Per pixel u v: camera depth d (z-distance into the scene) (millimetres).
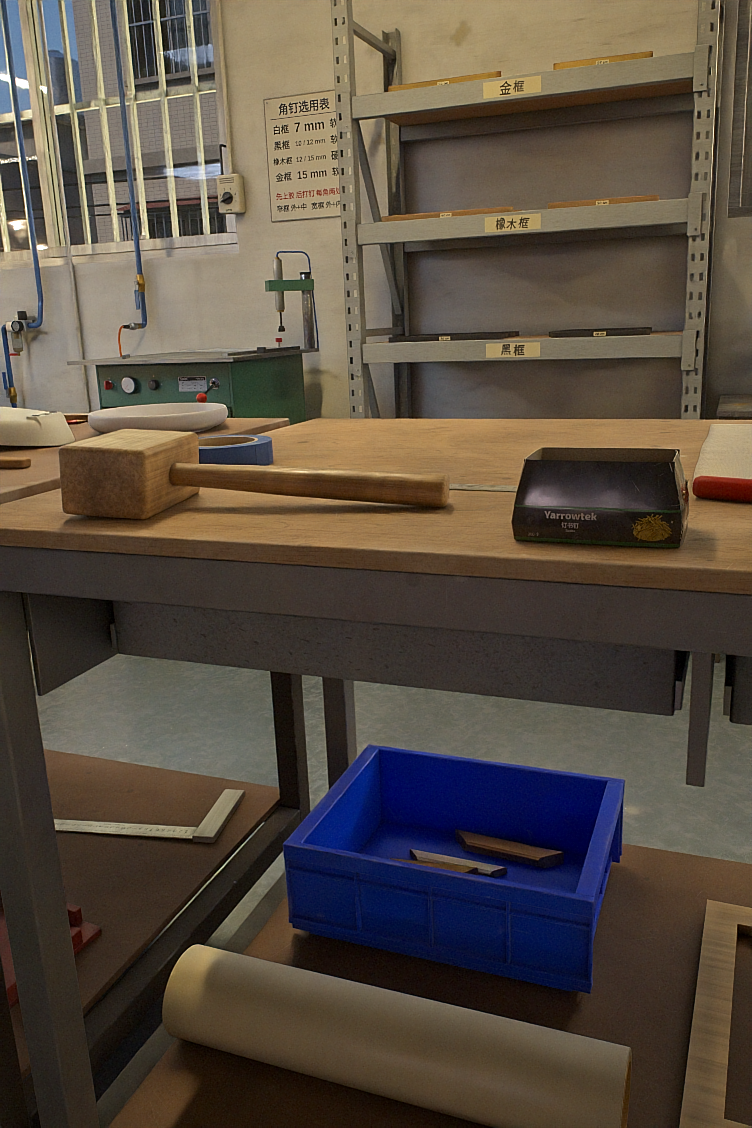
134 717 2413
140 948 1216
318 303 3324
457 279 3122
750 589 526
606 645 705
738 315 2839
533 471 600
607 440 1059
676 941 1184
